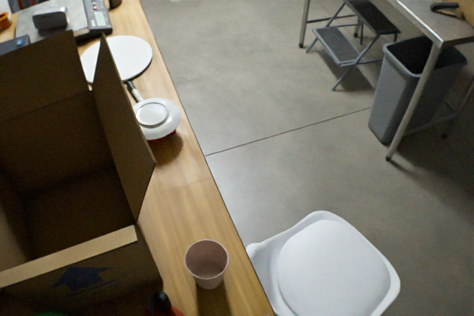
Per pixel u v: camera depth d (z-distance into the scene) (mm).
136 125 588
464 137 2367
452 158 2254
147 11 3156
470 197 2075
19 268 542
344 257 1368
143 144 569
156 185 1015
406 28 3129
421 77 1727
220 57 2767
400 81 1920
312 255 1381
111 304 813
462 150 2297
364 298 1278
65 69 794
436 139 2347
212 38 2909
